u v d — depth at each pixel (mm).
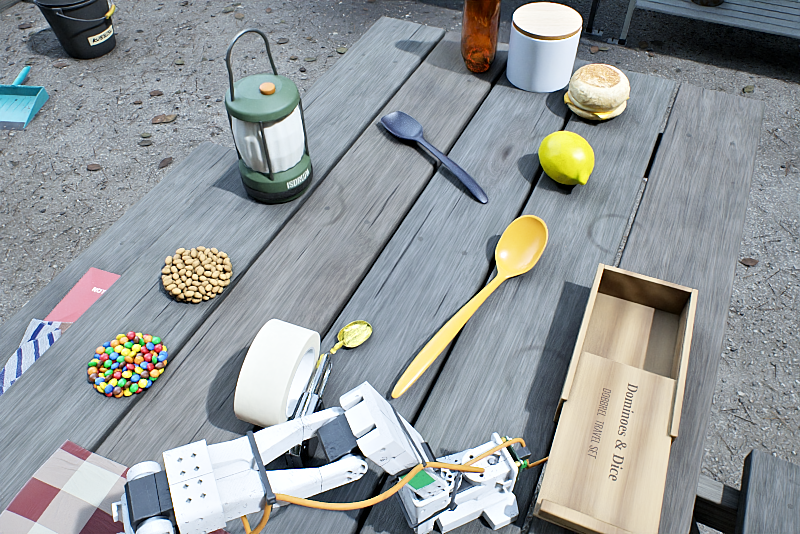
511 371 775
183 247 921
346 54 1263
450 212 960
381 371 777
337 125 1109
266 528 655
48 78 2602
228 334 818
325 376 758
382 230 937
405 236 928
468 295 854
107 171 2206
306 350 686
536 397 751
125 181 2170
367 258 901
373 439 447
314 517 662
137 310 846
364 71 1221
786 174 2138
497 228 936
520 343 801
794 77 2524
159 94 2505
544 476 639
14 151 2288
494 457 631
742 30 2770
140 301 856
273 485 438
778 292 1808
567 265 886
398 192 992
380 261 897
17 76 2615
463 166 1031
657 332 803
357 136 1097
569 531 649
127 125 2381
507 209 963
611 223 940
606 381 710
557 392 755
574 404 691
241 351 800
